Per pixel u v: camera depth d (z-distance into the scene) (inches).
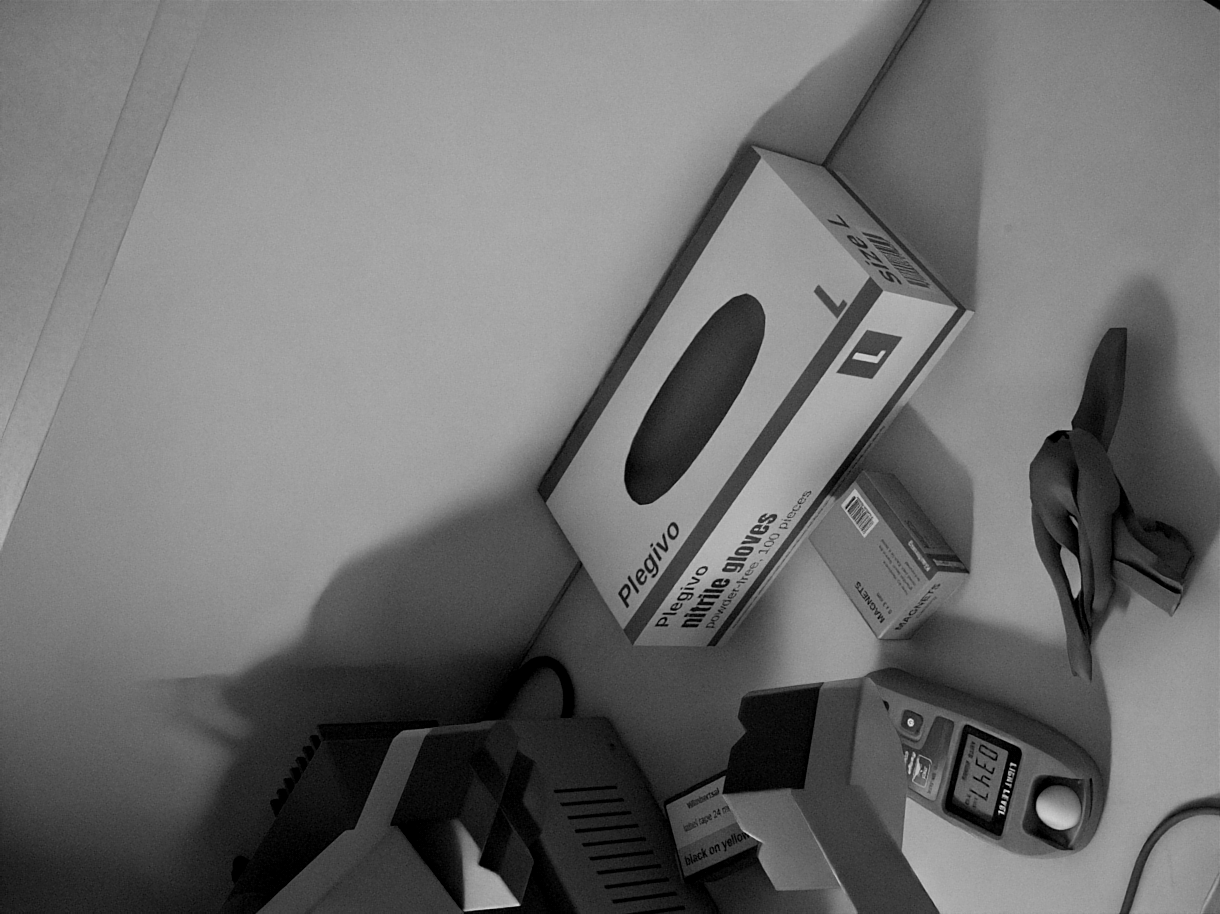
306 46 25.57
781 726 6.80
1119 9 27.98
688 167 31.25
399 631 36.80
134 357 28.06
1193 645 25.95
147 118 17.34
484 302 31.08
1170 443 26.53
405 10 25.97
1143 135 27.40
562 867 32.02
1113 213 27.71
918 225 31.02
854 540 30.35
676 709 35.32
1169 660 26.25
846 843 6.13
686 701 35.08
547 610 39.01
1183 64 26.95
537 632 39.28
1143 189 27.31
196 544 31.84
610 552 33.35
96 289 18.48
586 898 31.67
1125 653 26.87
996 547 29.01
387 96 26.89
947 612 29.75
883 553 29.77
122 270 26.76
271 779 38.31
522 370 32.87
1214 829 25.48
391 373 31.19
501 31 27.10
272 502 32.04
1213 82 26.50
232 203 26.87
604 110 29.29
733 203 31.24
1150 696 26.46
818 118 32.04
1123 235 27.52
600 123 29.45
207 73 25.09
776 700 6.94
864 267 28.57
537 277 31.30
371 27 25.89
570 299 32.14
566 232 30.87
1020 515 28.67
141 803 36.58
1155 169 27.17
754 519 31.34
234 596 33.38
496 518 35.70
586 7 27.60
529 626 39.11
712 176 31.72
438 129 27.83
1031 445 28.60
